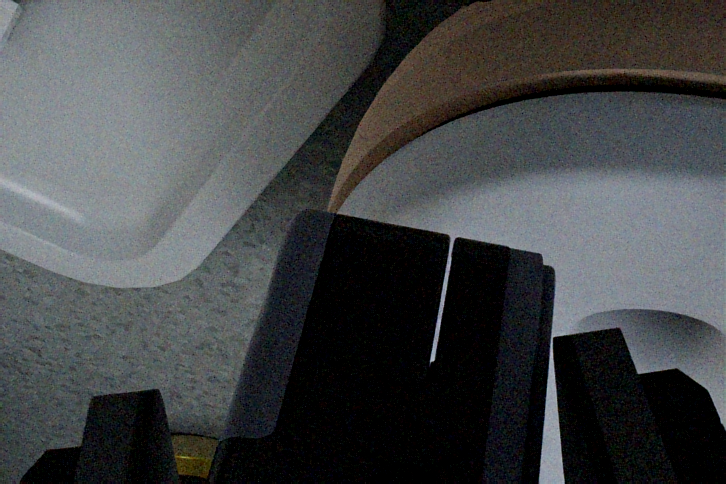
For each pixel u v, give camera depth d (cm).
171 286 39.7
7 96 35.3
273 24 31.6
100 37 33.2
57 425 46.6
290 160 35.0
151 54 33.2
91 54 33.6
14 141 36.4
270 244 37.5
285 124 32.2
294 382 16.3
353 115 33.5
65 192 37.4
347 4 29.3
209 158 34.3
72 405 45.5
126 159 36.0
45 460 16.8
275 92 31.7
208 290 39.5
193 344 41.5
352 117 33.6
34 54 34.0
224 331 40.7
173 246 36.2
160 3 32.0
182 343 41.6
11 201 37.3
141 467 15.7
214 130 34.1
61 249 37.4
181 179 35.5
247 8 31.6
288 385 16.5
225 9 31.7
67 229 37.5
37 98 35.1
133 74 33.8
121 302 40.8
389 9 31.0
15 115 35.7
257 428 15.7
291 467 15.3
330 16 29.7
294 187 35.7
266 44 32.0
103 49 33.4
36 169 37.0
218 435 44.8
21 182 37.3
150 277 37.3
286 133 32.4
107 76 34.0
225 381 42.5
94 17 32.7
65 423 46.4
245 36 32.2
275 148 32.8
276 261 18.2
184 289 39.7
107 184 36.8
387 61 32.1
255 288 39.0
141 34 32.8
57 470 16.6
